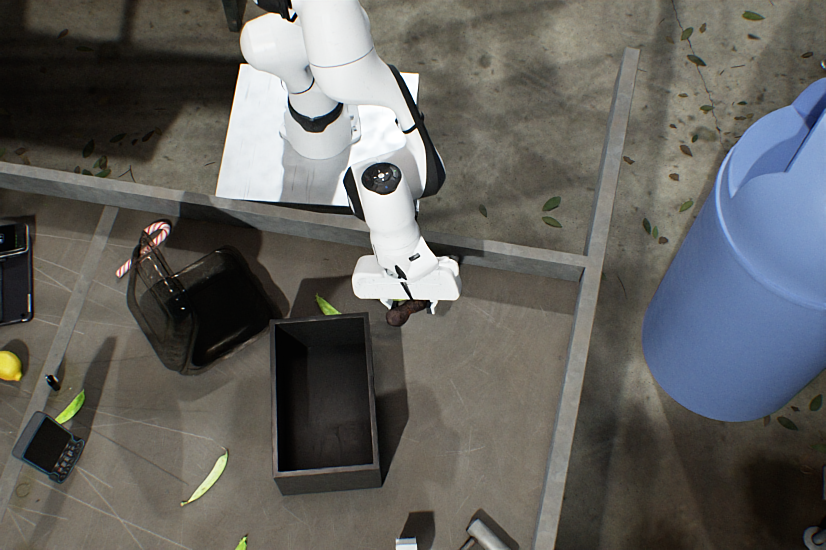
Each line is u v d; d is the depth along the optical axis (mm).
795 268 1810
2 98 3040
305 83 1893
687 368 2391
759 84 3044
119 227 2006
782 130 1973
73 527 1723
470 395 1832
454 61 3095
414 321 1903
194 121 2994
